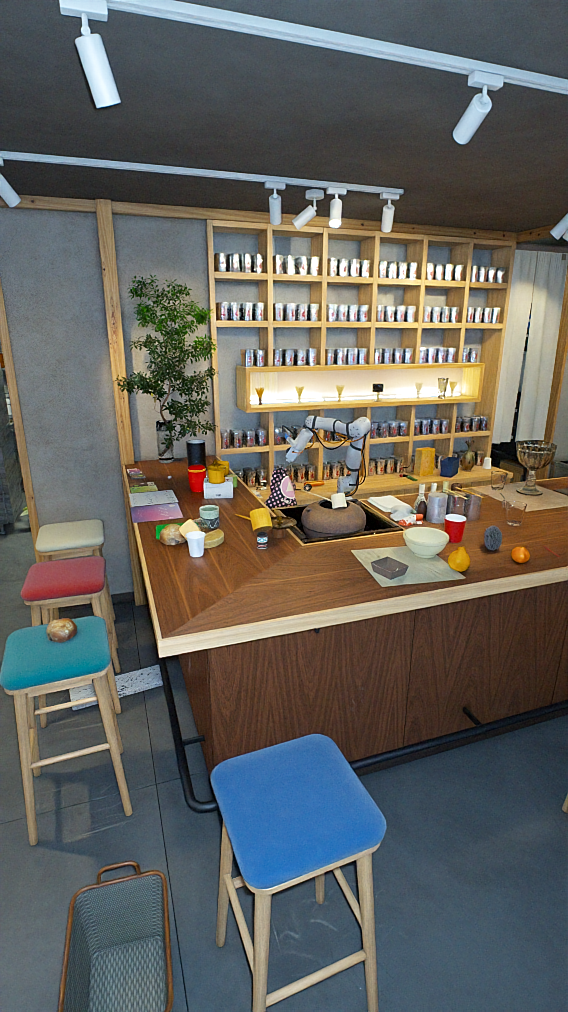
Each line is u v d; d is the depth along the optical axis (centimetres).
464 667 209.0
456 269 350.9
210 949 150.3
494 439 415.7
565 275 392.8
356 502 241.1
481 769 213.4
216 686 172.6
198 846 181.1
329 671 186.6
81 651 175.8
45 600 219.3
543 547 192.3
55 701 252.6
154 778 209.0
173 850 179.7
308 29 115.8
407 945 151.3
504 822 190.0
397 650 194.3
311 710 189.3
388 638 191.0
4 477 446.6
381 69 135.0
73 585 222.5
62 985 121.2
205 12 108.7
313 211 254.5
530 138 182.4
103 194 258.7
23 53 126.5
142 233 285.3
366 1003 137.9
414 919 158.2
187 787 174.2
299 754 133.0
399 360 356.0
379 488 350.6
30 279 274.6
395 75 138.1
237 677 174.3
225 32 118.2
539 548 191.4
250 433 336.3
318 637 180.4
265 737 186.0
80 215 273.3
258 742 185.6
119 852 178.8
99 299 288.1
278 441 344.2
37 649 176.7
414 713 207.4
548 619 217.0
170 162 210.1
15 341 280.8
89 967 144.2
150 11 107.3
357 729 199.7
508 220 316.9
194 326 286.6
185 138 183.9
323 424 292.8
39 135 180.2
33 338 283.2
